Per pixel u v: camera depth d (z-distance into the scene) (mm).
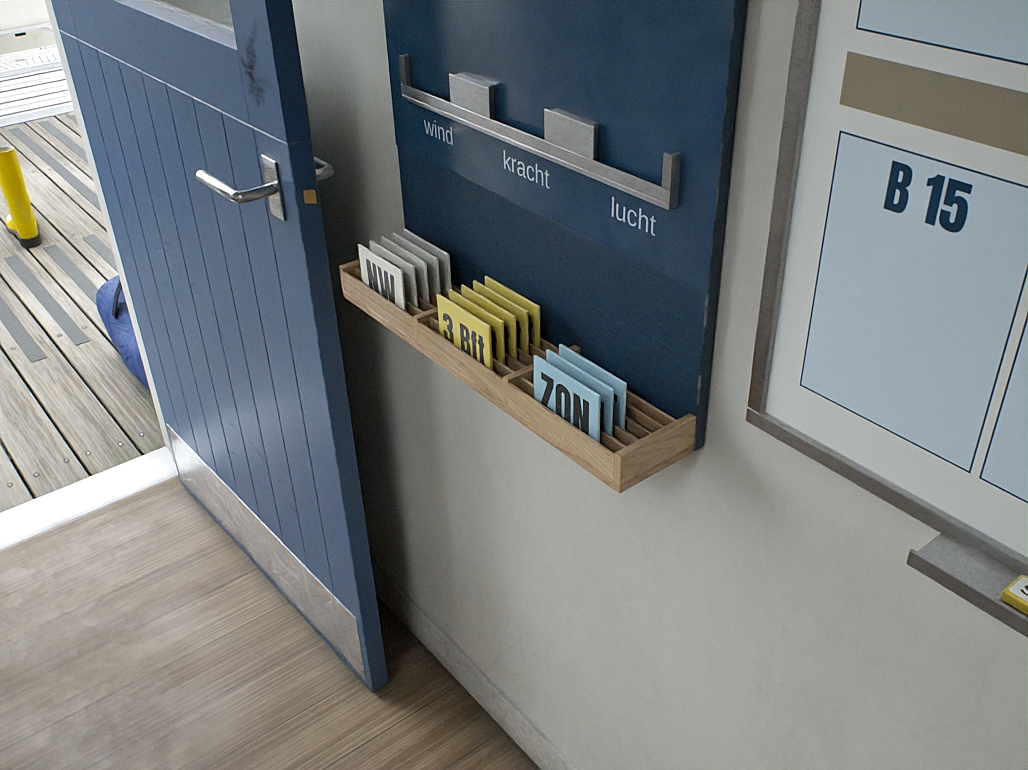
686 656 1305
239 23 1316
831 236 858
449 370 1258
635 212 1041
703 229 971
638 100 978
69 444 2708
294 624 2120
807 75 815
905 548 940
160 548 2330
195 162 1623
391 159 1452
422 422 1693
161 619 2142
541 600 1579
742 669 1217
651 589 1314
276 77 1292
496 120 1177
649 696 1418
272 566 2158
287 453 1809
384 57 1365
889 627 993
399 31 1274
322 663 2029
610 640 1450
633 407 1108
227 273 1701
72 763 1845
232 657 2048
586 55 1014
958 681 947
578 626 1512
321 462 1692
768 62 864
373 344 1737
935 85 734
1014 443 789
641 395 1146
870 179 807
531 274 1236
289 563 2053
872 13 753
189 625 2126
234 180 1529
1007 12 675
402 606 2080
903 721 1026
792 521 1050
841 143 816
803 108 830
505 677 1804
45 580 2251
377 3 1330
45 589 2227
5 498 2501
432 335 1261
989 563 832
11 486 2539
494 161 1210
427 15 1212
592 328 1175
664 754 1444
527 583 1597
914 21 729
